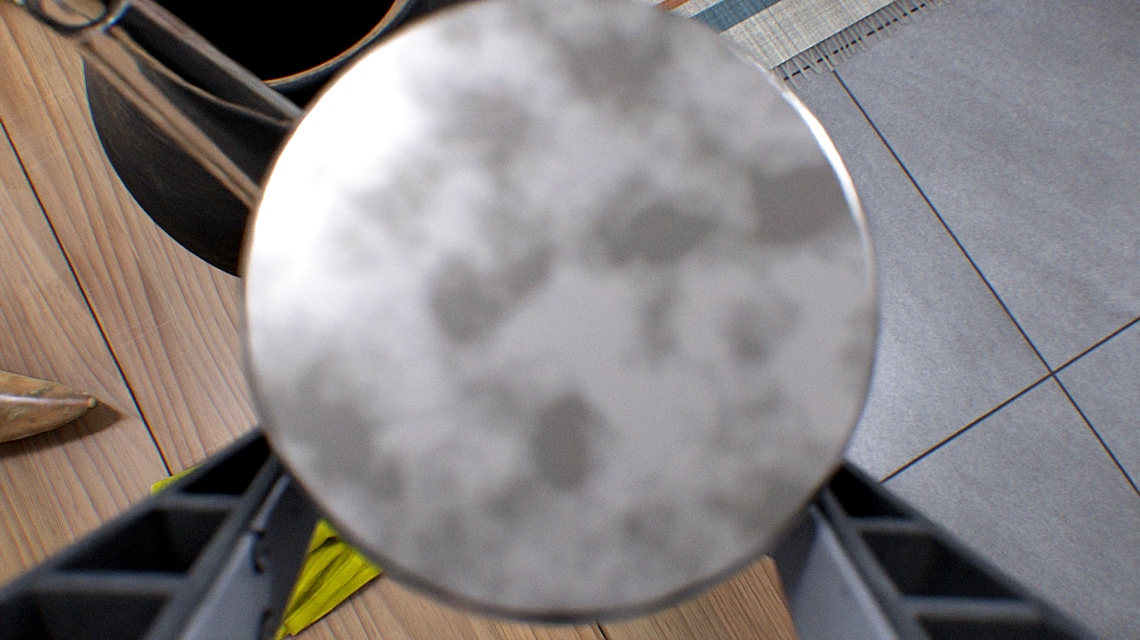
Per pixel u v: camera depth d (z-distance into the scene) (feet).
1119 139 4.907
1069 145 4.887
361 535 0.253
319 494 0.254
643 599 0.255
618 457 0.260
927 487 4.392
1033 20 5.076
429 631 1.821
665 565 0.257
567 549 0.256
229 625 0.234
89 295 1.971
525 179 0.268
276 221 0.262
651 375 0.263
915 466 4.416
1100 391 4.545
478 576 0.253
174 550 0.268
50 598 0.223
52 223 2.009
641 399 0.262
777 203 0.271
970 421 4.483
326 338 0.259
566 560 0.255
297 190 0.264
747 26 4.983
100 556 0.244
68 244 1.998
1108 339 4.620
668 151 0.271
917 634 0.221
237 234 1.392
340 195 0.264
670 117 0.273
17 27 2.128
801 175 0.273
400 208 0.265
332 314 0.260
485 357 0.261
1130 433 4.496
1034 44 5.037
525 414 0.260
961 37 5.032
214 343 1.954
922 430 4.462
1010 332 4.607
